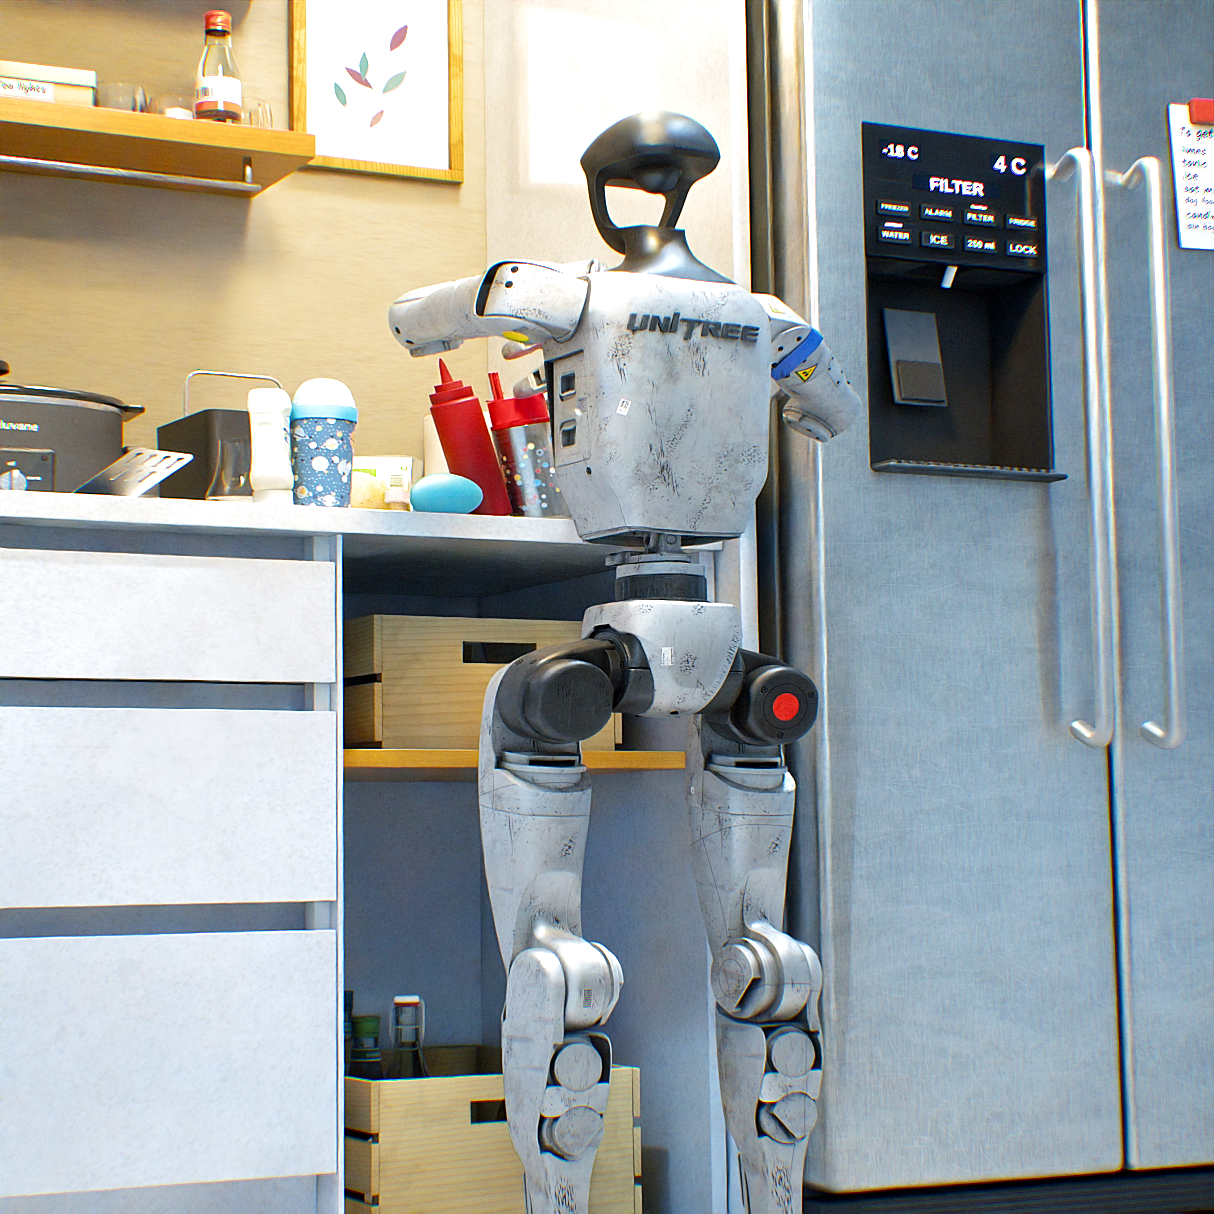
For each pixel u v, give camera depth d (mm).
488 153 3607
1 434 2969
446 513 2850
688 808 2656
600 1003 2442
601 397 2505
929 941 2930
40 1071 2609
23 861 2623
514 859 2489
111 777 2672
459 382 2928
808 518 2934
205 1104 2680
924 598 2976
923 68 3054
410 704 2905
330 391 2850
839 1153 2850
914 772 2945
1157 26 3217
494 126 3593
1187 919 3093
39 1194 2596
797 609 2946
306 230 3487
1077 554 3079
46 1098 2608
